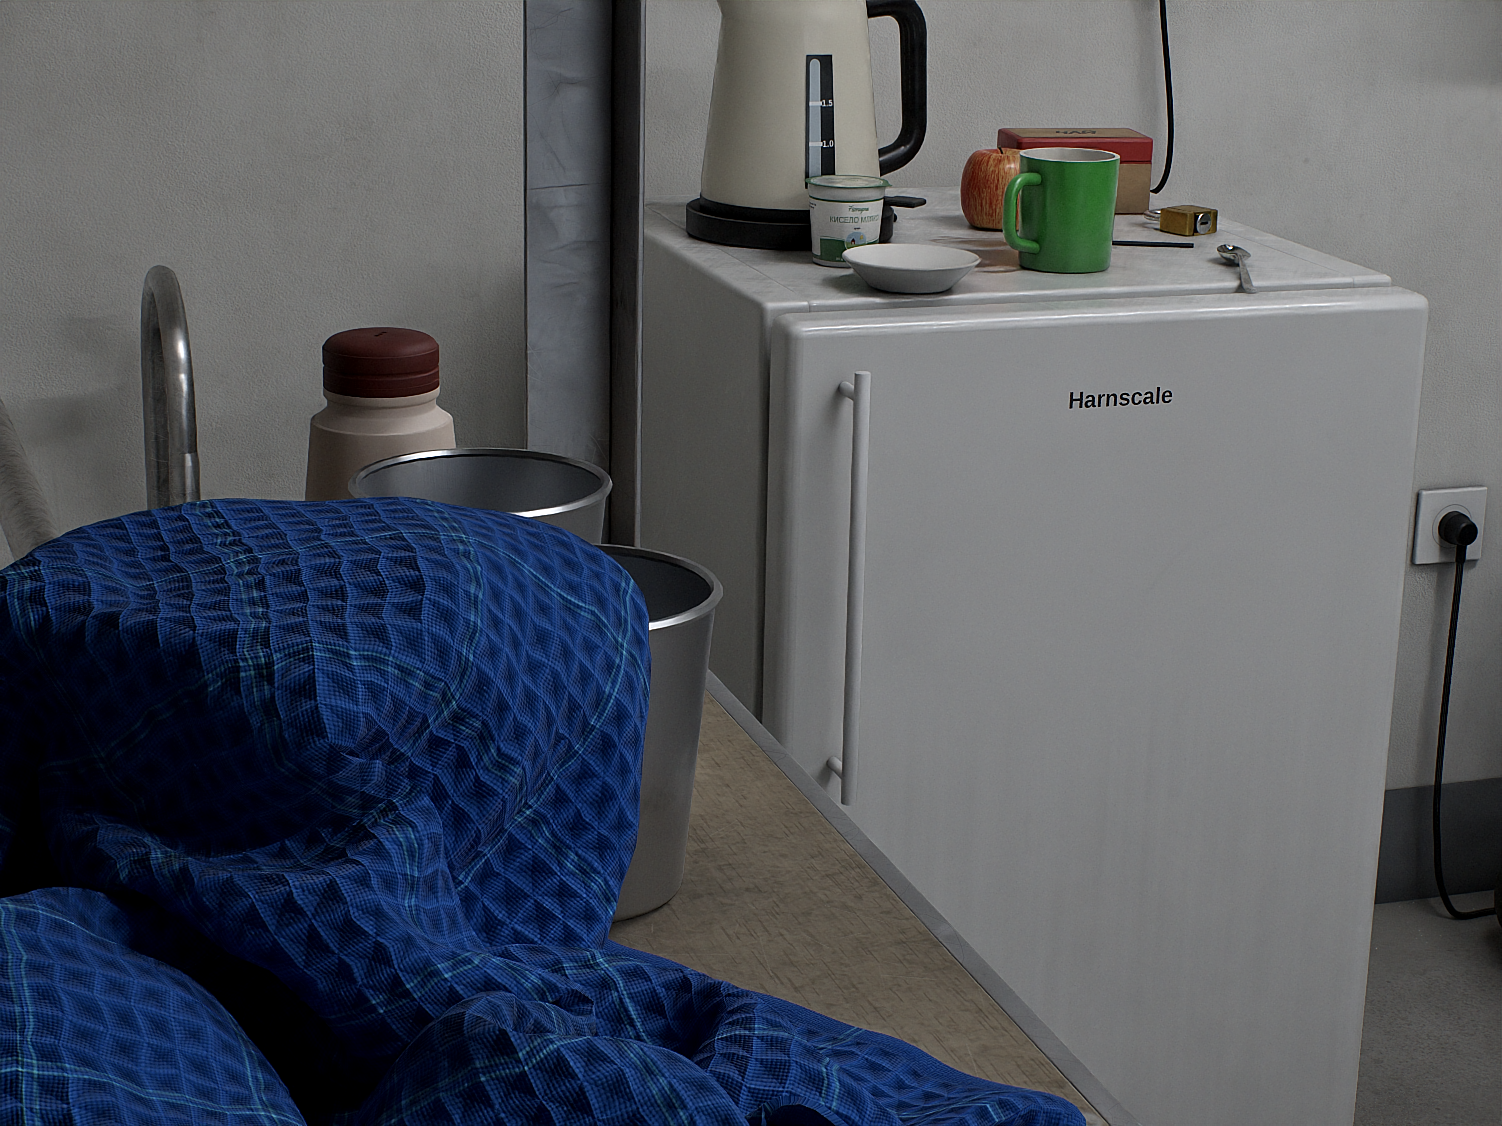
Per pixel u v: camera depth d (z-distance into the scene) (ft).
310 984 1.837
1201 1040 7.614
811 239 7.359
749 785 2.678
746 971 2.271
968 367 6.813
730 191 7.586
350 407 2.920
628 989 2.003
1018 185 7.173
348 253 8.339
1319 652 7.378
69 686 1.961
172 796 1.973
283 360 8.368
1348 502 7.274
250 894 1.852
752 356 6.920
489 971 1.861
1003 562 6.997
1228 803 7.421
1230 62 9.092
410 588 1.992
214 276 8.230
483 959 1.868
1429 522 9.811
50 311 8.106
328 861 1.905
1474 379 9.740
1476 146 9.477
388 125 8.269
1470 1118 8.635
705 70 8.532
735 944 2.321
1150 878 7.409
